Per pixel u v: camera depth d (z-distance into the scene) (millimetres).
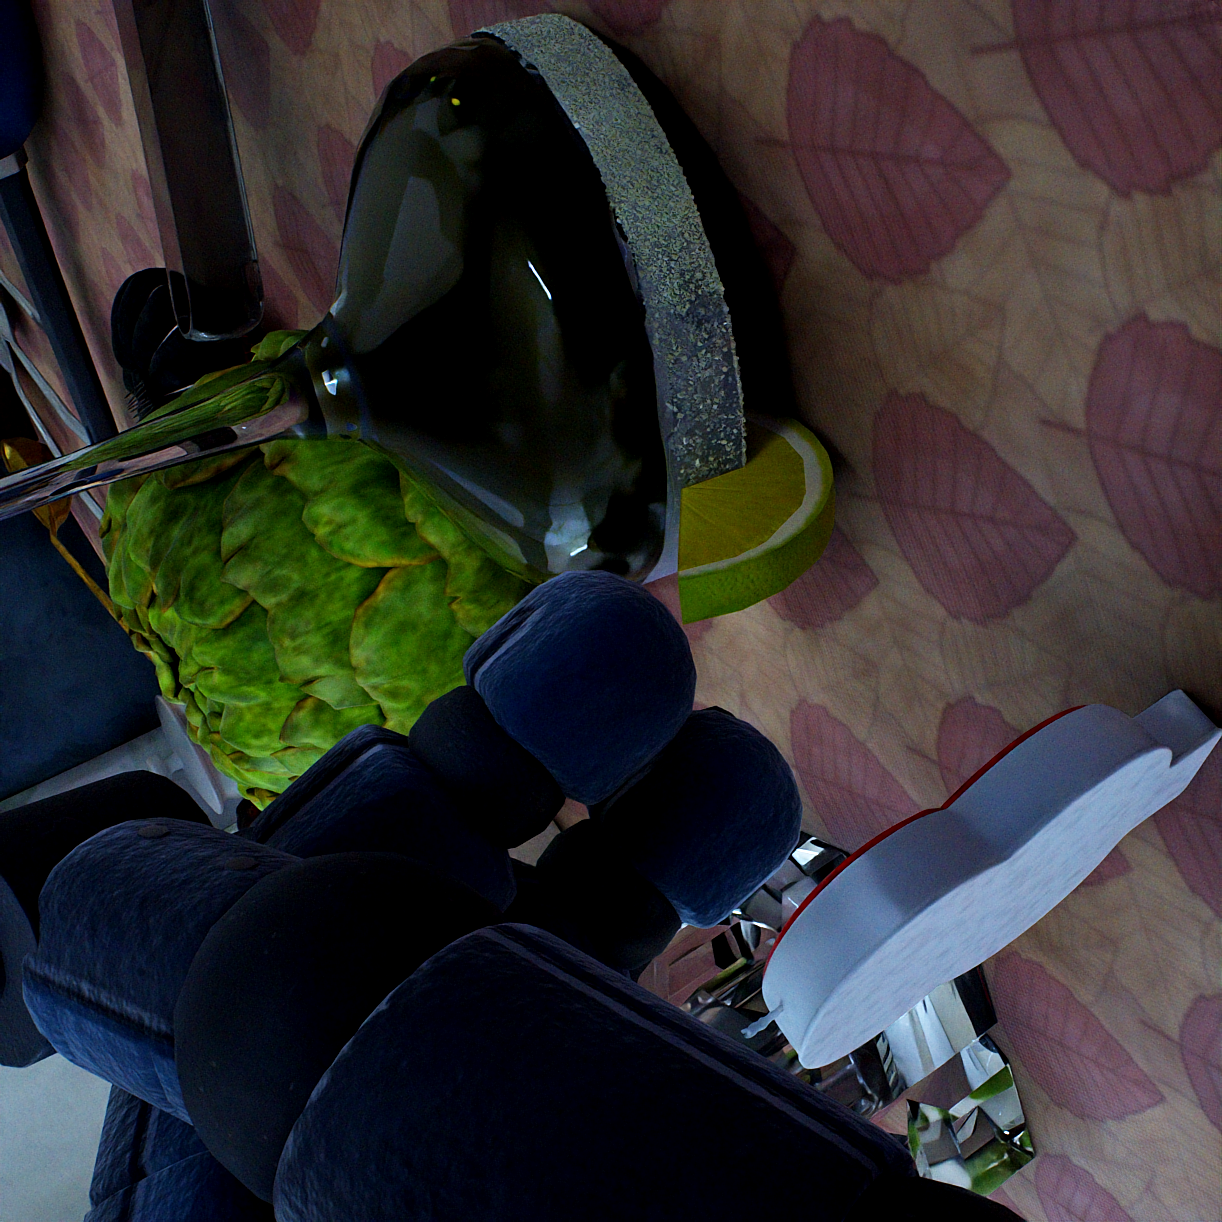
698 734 148
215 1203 104
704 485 267
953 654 281
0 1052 108
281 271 477
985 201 218
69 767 1532
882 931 193
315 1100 86
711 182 268
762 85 244
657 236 246
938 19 206
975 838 202
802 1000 202
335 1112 85
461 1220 80
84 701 1516
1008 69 201
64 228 711
